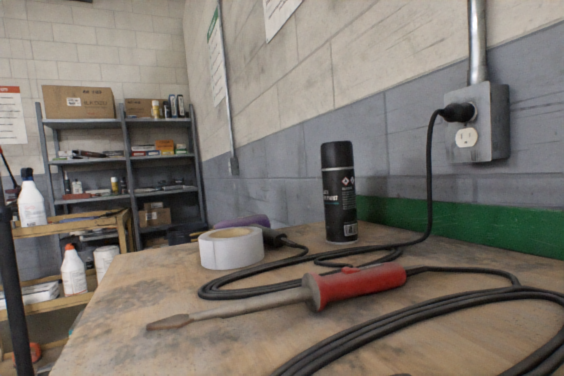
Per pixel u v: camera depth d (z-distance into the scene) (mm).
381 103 684
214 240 469
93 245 3377
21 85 3061
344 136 829
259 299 283
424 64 568
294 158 1140
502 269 380
